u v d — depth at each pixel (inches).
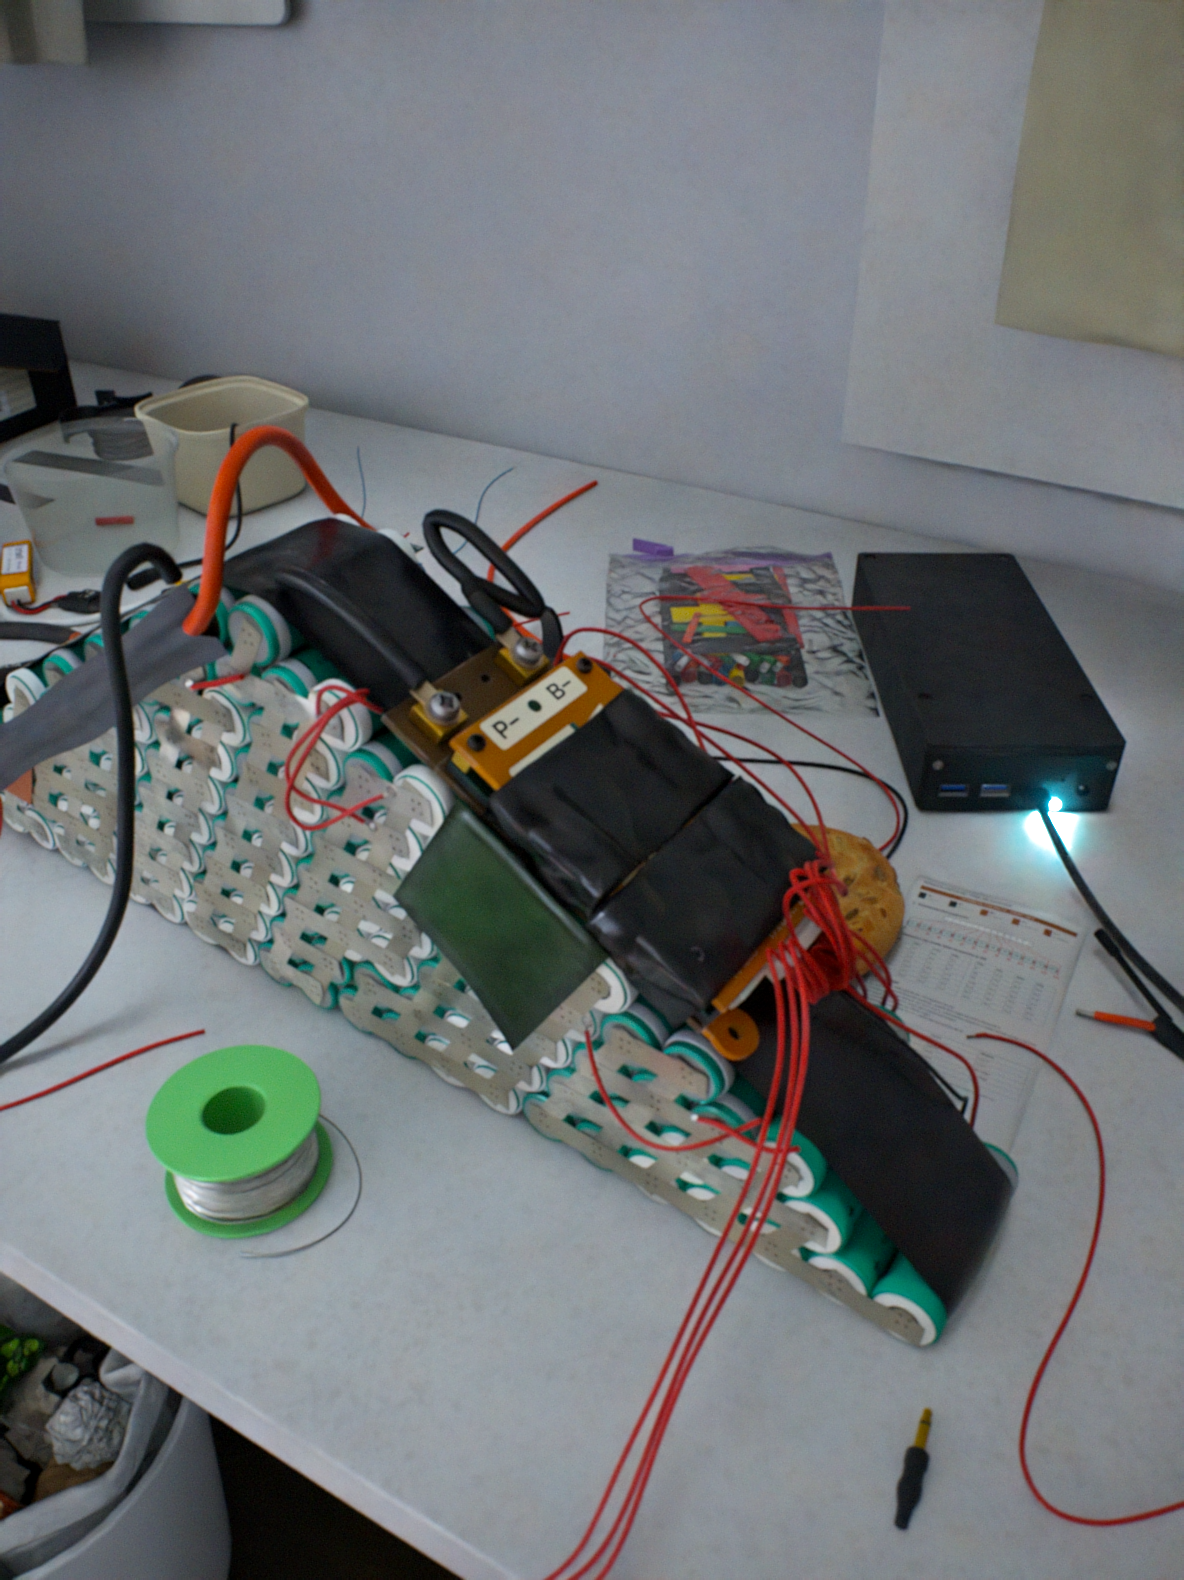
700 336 34.45
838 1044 15.44
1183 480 29.18
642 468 37.59
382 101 35.59
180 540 33.96
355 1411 14.37
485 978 16.28
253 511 35.51
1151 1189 16.78
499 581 31.77
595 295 35.41
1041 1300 15.46
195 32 37.51
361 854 16.70
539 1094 17.13
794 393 33.93
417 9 33.60
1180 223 25.22
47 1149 17.42
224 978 20.20
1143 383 28.54
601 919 14.12
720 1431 14.16
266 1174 16.03
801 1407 14.39
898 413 31.86
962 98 27.38
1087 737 22.96
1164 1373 14.64
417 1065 18.69
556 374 37.41
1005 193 27.95
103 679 17.94
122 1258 16.01
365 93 35.72
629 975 14.60
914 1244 14.73
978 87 27.11
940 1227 15.01
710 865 15.01
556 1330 15.20
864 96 29.17
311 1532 40.41
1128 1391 14.47
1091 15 24.26
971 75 27.05
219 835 18.70
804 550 33.19
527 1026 16.15
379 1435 14.14
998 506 32.67
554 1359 14.89
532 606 16.54
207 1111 16.62
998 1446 13.98
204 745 17.69
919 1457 13.63
